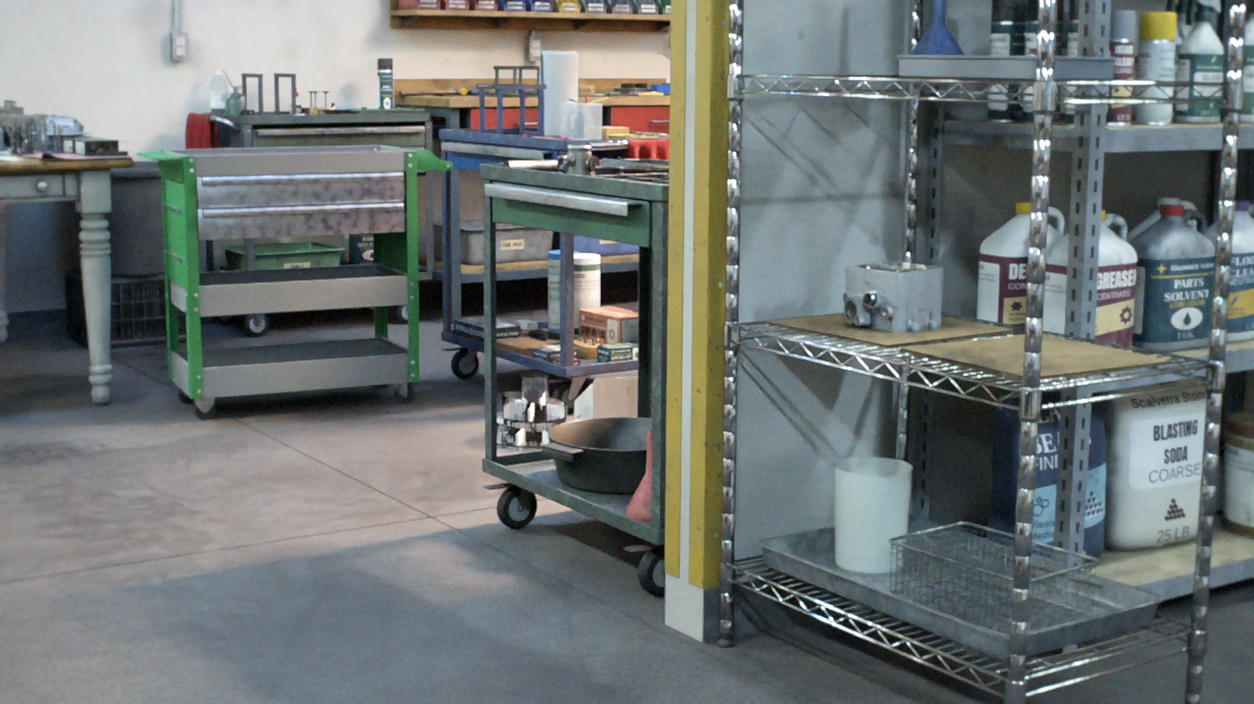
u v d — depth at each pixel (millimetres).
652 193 3225
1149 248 3155
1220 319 2639
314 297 5076
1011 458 3180
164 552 3680
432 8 6963
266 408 5198
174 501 4103
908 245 3222
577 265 5634
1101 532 3304
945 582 2966
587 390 4806
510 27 7374
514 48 7454
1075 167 2946
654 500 3323
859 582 2831
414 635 3167
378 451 4644
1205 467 2683
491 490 4235
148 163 6559
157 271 6278
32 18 6317
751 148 3043
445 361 6023
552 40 7552
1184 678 2961
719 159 3005
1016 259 3175
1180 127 3046
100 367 5184
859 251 3217
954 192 3330
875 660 3050
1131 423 3341
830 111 3130
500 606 3340
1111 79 2590
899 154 3237
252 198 4954
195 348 4941
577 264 5634
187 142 6575
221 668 2984
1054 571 2844
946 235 3334
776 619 3230
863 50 3153
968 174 3344
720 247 3034
